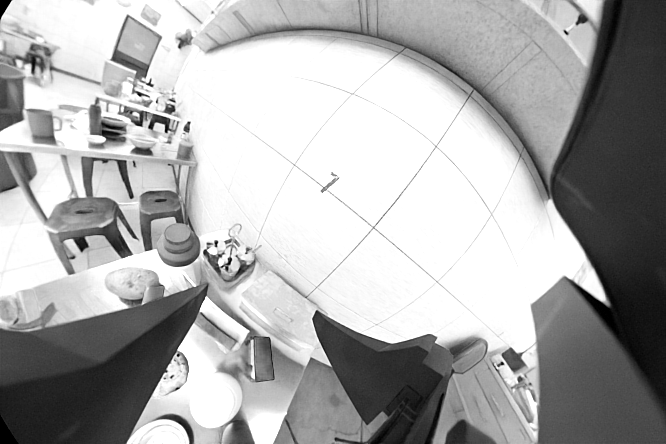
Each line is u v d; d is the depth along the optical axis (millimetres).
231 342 140
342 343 53
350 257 365
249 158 388
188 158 426
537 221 182
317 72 279
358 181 327
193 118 497
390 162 302
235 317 210
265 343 173
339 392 430
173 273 112
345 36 217
